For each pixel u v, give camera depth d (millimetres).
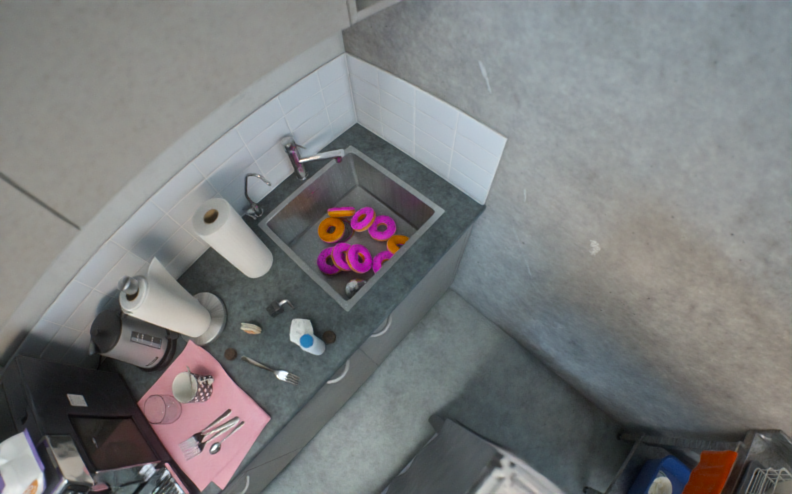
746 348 605
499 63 611
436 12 605
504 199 951
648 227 637
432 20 629
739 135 367
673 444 1095
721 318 622
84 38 198
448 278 1543
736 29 272
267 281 941
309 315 902
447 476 469
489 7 521
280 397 814
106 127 273
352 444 1554
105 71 236
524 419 1593
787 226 380
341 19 431
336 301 917
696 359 779
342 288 1143
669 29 343
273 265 961
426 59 735
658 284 723
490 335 1770
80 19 184
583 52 471
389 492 729
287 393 819
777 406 608
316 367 847
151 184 692
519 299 1362
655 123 469
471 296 1737
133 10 219
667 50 368
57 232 284
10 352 531
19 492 308
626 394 1254
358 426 1590
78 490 415
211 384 811
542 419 1589
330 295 923
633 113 488
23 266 261
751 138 353
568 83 539
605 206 692
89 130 259
